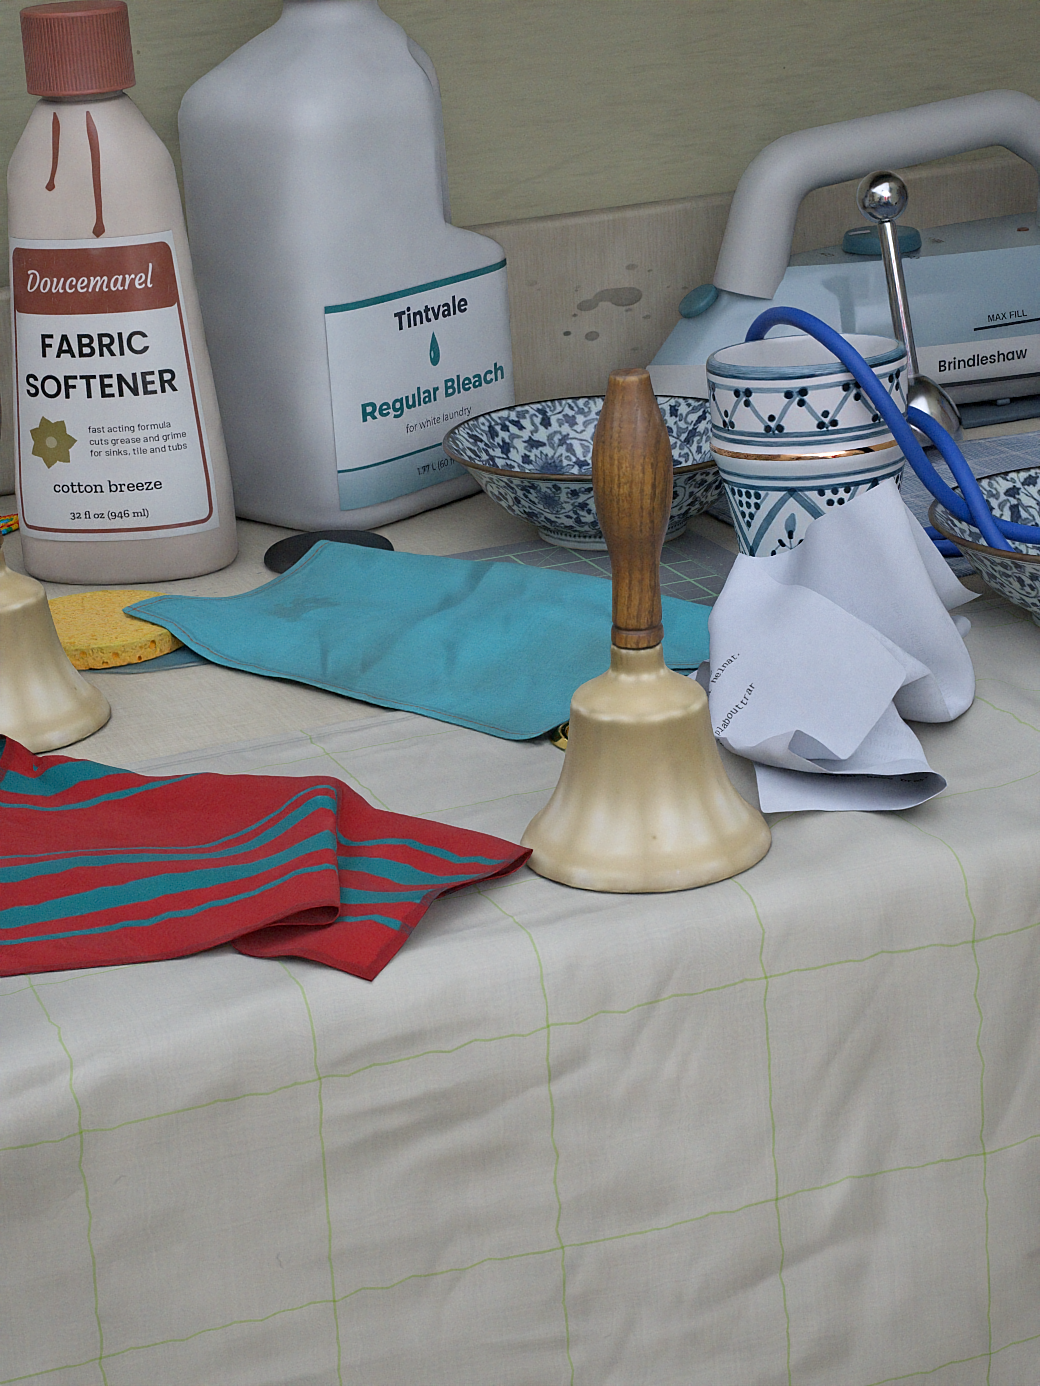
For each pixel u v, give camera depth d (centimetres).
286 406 133.9
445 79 149.9
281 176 130.0
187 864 95.9
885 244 141.2
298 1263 90.0
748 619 104.5
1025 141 150.4
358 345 132.7
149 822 101.8
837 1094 95.7
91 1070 85.8
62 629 121.2
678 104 155.2
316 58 130.7
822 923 93.9
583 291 154.1
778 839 97.7
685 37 154.2
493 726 109.4
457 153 151.3
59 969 91.0
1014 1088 97.8
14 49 141.3
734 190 157.8
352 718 112.0
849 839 96.3
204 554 130.4
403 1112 89.9
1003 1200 98.7
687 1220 94.3
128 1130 86.5
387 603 123.2
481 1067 90.5
